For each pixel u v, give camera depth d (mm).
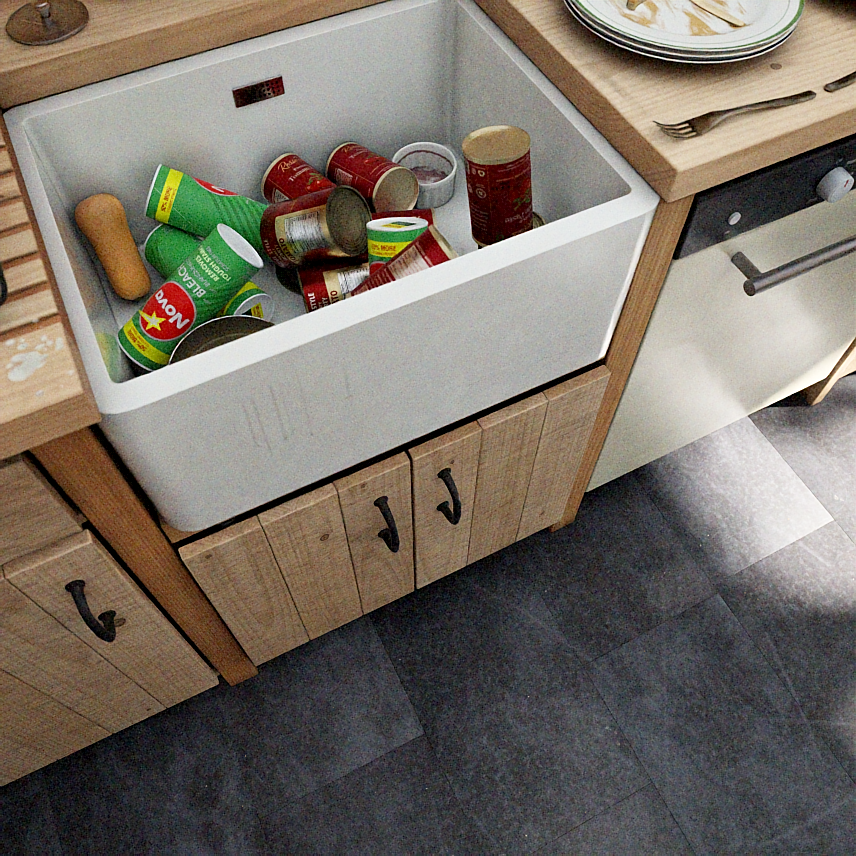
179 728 1350
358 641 1432
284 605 1155
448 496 1121
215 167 1016
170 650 1093
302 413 778
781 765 1321
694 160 753
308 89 991
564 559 1518
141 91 892
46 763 1211
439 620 1454
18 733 1076
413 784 1306
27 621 857
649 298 982
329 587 1181
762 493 1594
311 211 895
